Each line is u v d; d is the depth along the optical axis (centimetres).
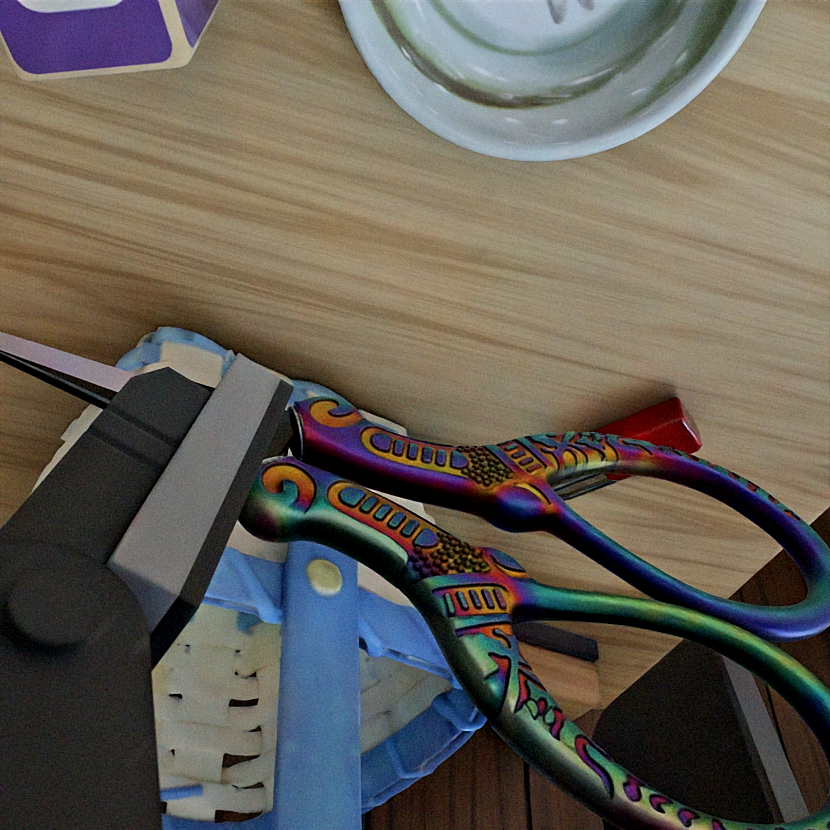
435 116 20.0
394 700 29.3
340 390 30.2
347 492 9.2
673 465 11.2
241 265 26.2
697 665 9.8
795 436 31.4
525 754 7.6
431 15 19.5
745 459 32.4
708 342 28.1
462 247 25.5
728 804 8.3
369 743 30.1
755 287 26.4
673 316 27.3
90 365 10.1
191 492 6.3
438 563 8.7
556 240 25.2
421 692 27.9
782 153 23.0
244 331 28.2
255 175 23.9
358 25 18.5
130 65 17.6
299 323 27.9
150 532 5.7
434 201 24.3
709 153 23.0
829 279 26.1
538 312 27.3
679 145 22.9
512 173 23.6
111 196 24.5
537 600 8.7
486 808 46.7
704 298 26.7
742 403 30.2
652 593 9.5
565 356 28.7
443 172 23.7
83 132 23.0
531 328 27.8
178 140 23.1
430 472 9.8
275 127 22.8
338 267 26.2
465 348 28.5
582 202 24.3
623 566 9.6
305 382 28.8
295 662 18.5
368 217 24.8
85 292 27.1
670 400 29.7
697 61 19.2
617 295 26.7
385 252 25.7
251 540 21.0
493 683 7.8
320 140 23.0
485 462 10.2
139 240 25.6
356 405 30.7
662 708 9.9
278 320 27.8
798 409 30.3
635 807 7.2
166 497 6.1
